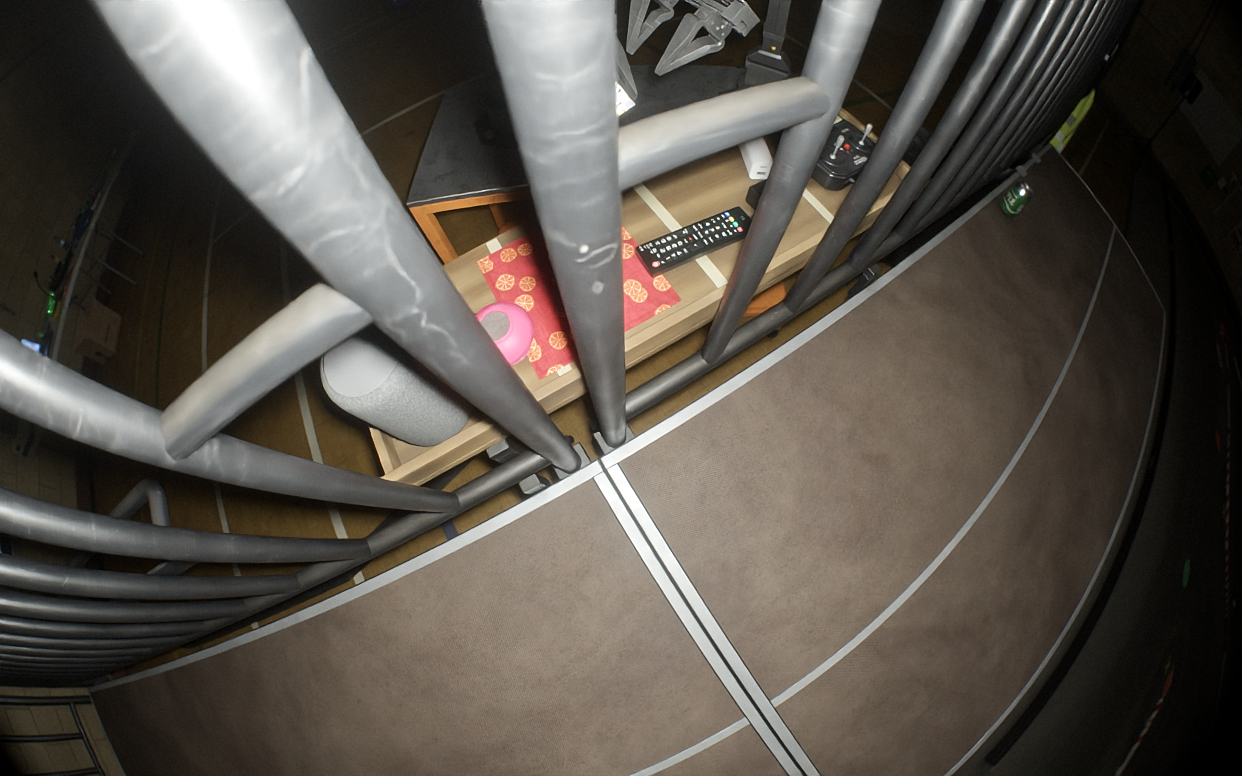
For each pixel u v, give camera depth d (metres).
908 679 0.447
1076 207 0.834
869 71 2.345
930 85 0.207
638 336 0.478
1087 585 0.420
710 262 0.564
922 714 0.411
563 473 0.659
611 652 0.520
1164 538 0.819
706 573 0.558
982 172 0.583
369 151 2.142
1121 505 0.465
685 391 1.491
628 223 0.595
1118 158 2.372
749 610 0.532
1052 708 0.707
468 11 0.400
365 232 0.108
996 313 0.688
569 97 0.106
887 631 0.490
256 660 0.486
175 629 0.328
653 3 2.756
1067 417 0.580
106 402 0.084
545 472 1.407
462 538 0.591
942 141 0.329
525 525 0.598
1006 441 0.583
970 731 0.366
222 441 0.157
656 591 0.553
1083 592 0.416
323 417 1.513
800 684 0.475
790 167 0.227
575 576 0.566
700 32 2.501
